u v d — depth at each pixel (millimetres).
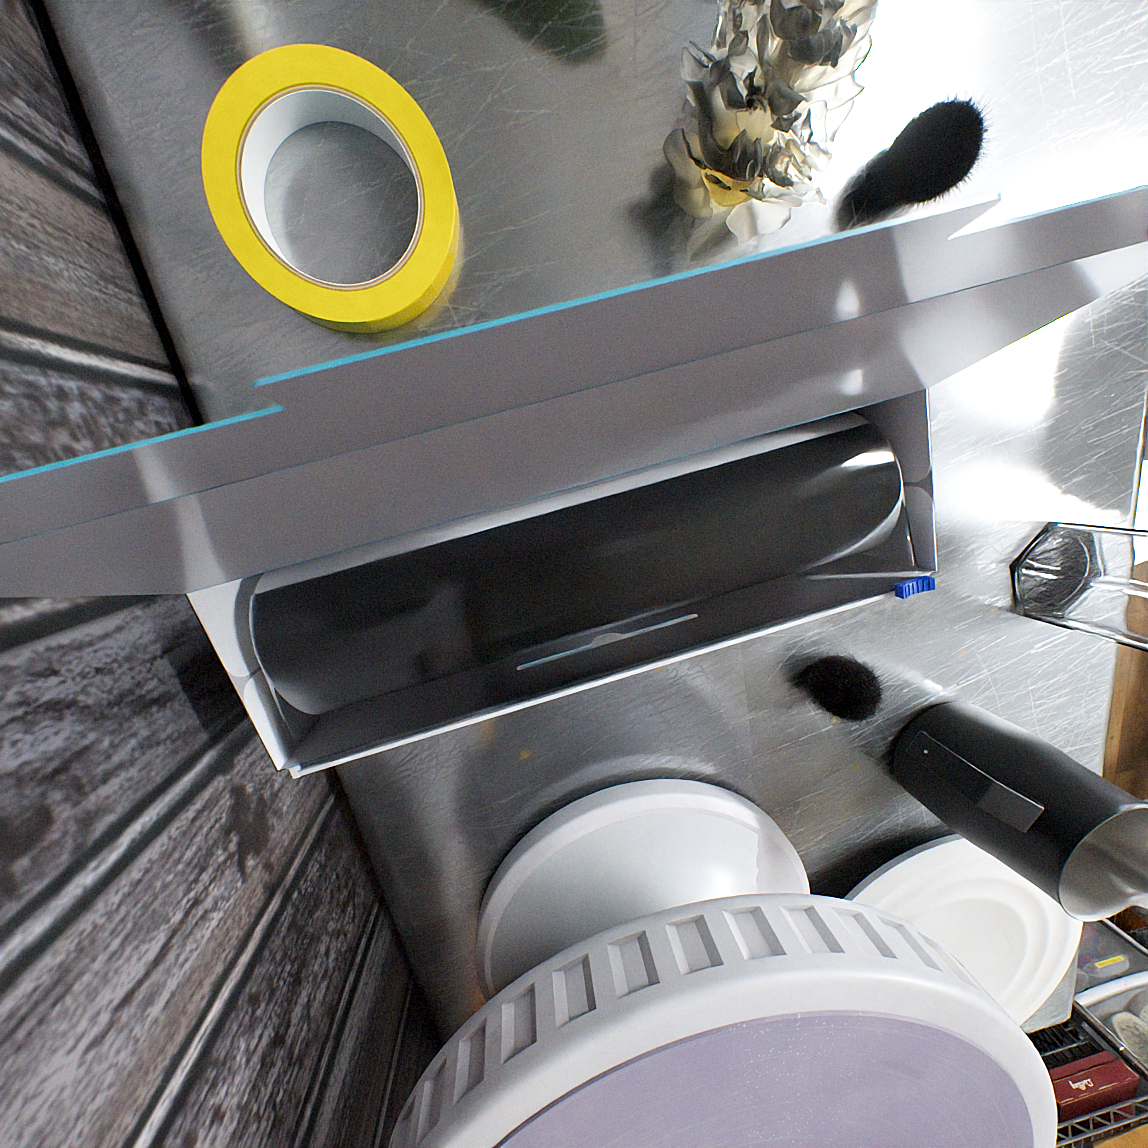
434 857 320
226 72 208
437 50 215
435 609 198
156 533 105
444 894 328
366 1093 278
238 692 190
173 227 219
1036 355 289
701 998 162
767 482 208
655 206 242
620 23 222
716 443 184
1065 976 441
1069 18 246
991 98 250
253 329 232
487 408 88
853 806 357
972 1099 193
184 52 204
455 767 305
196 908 190
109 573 124
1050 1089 202
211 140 199
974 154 222
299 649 195
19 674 145
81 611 169
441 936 337
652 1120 170
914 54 241
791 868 330
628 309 60
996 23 242
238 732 235
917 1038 179
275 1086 213
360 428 78
